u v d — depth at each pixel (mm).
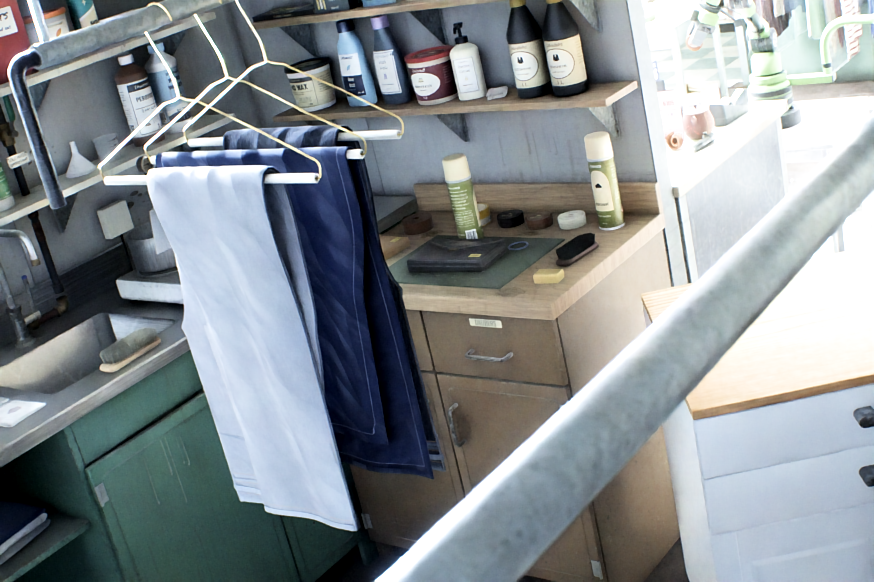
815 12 6630
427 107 3214
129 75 3280
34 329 3193
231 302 1587
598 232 3069
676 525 3273
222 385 1693
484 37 3212
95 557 2818
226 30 3694
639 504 3101
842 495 2348
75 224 3301
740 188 3470
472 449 3056
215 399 1713
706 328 490
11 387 3000
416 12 3180
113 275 3385
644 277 3063
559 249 2907
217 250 1545
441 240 3139
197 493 2951
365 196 1507
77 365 3153
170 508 2886
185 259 1589
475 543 377
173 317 3042
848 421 2293
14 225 3153
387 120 3523
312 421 1582
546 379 2819
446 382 3012
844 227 3825
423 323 2980
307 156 1404
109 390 2728
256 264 1507
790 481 2336
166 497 2875
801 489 2342
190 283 1609
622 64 3008
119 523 2767
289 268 1515
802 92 7139
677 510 3039
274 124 3796
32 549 2690
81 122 3299
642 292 3058
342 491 1611
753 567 2404
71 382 3141
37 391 3060
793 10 7163
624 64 3005
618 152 3119
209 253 1559
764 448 2310
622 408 441
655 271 3107
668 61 8623
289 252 1506
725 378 2374
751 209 3536
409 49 3372
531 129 3246
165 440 2865
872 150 643
